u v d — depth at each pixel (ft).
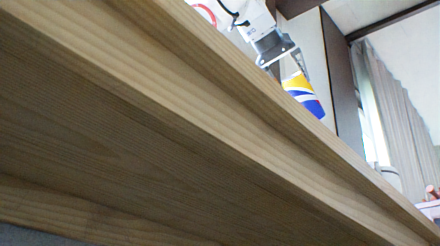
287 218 3.164
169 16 1.306
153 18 1.314
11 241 2.467
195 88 1.509
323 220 3.215
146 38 1.367
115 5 1.267
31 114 1.840
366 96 9.977
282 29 7.117
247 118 1.754
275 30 3.094
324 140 2.062
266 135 1.847
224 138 1.566
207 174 2.421
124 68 1.240
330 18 9.780
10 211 2.397
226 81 1.608
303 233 3.537
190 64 1.517
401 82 12.092
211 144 1.577
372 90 9.624
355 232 3.496
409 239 3.278
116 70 1.211
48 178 2.498
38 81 1.620
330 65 8.626
